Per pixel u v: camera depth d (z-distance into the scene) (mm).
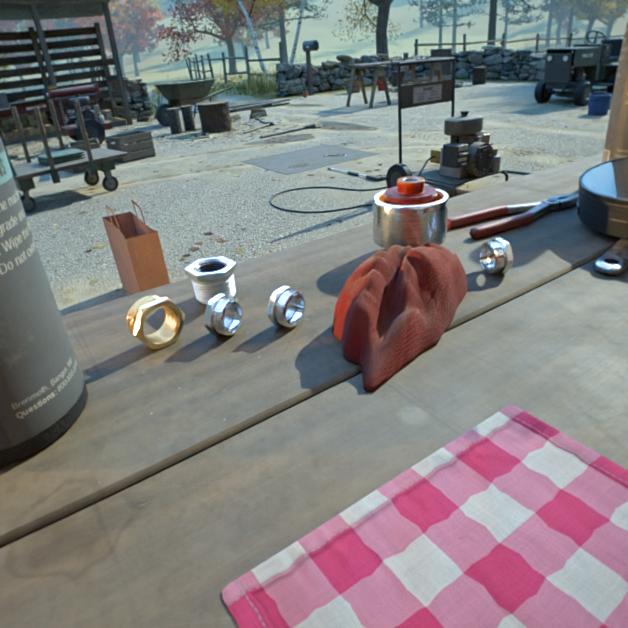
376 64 8799
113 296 2522
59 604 179
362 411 265
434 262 324
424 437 244
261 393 285
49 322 249
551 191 602
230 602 176
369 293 303
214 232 3332
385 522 202
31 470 242
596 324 326
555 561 181
